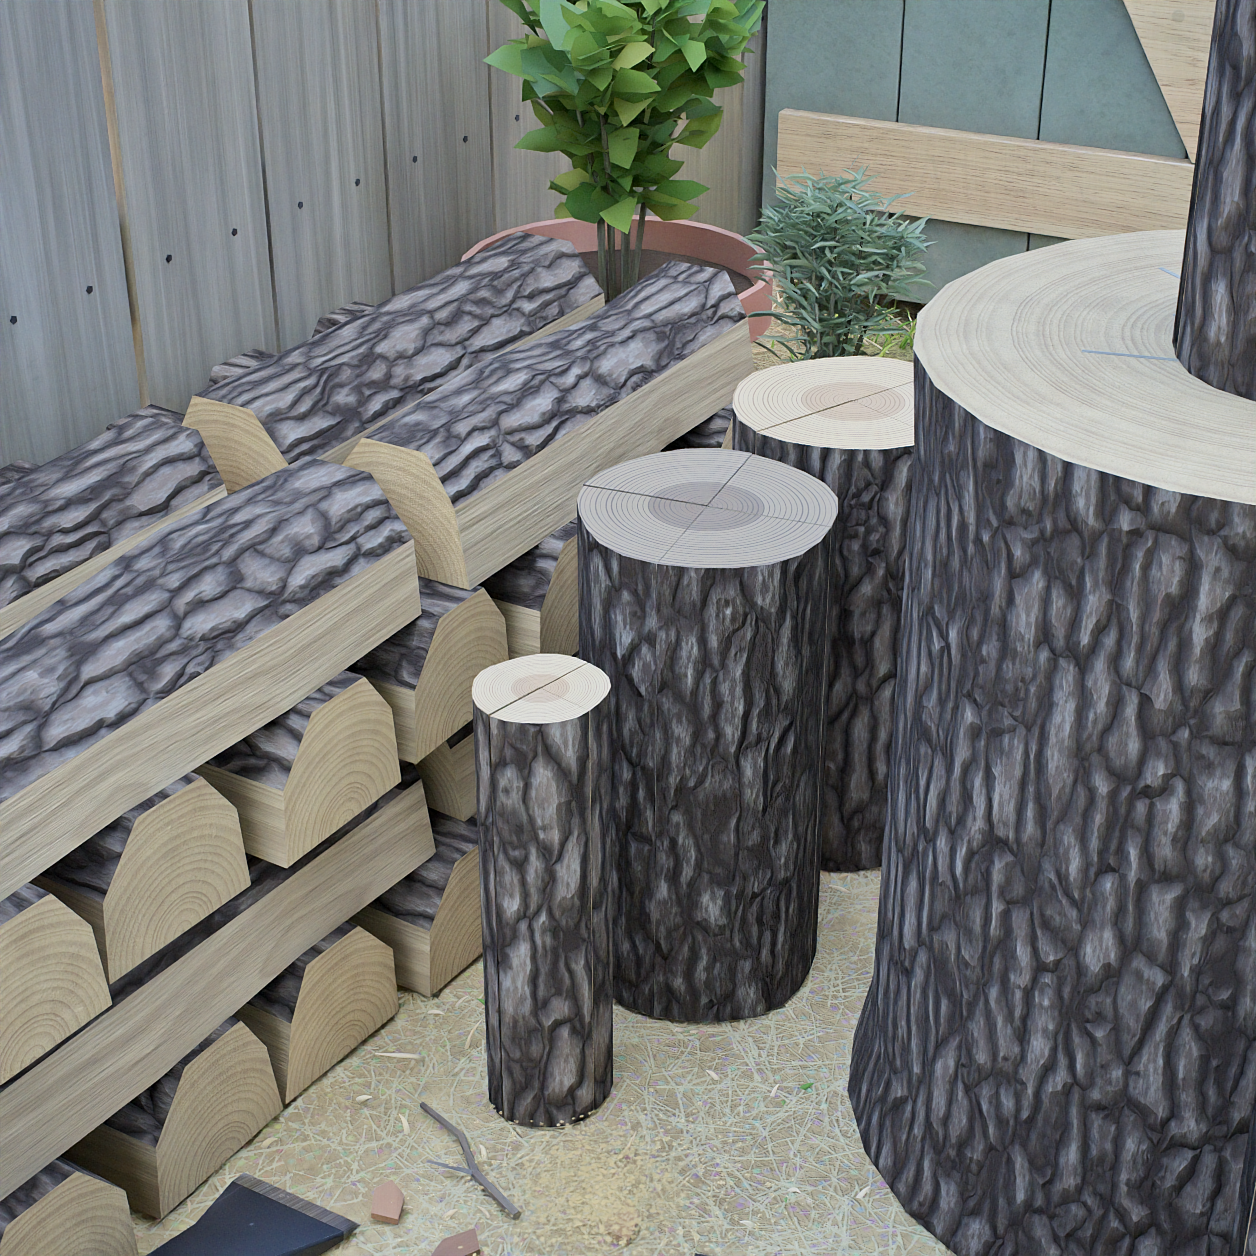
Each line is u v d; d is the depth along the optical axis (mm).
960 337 1014
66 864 1048
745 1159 1180
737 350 1492
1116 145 2133
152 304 1574
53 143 1455
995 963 1037
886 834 1136
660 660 1168
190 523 1129
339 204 1730
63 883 1046
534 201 1969
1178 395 951
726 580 1140
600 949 1164
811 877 1283
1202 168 947
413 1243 1126
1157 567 893
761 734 1189
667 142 1723
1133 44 2084
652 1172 1171
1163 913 964
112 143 1510
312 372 1328
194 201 1585
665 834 1221
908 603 1064
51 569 1149
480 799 1115
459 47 1814
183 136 1558
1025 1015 1032
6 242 1441
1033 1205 1074
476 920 1322
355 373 1347
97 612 1055
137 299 1561
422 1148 1189
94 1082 1077
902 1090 1143
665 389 1420
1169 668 912
